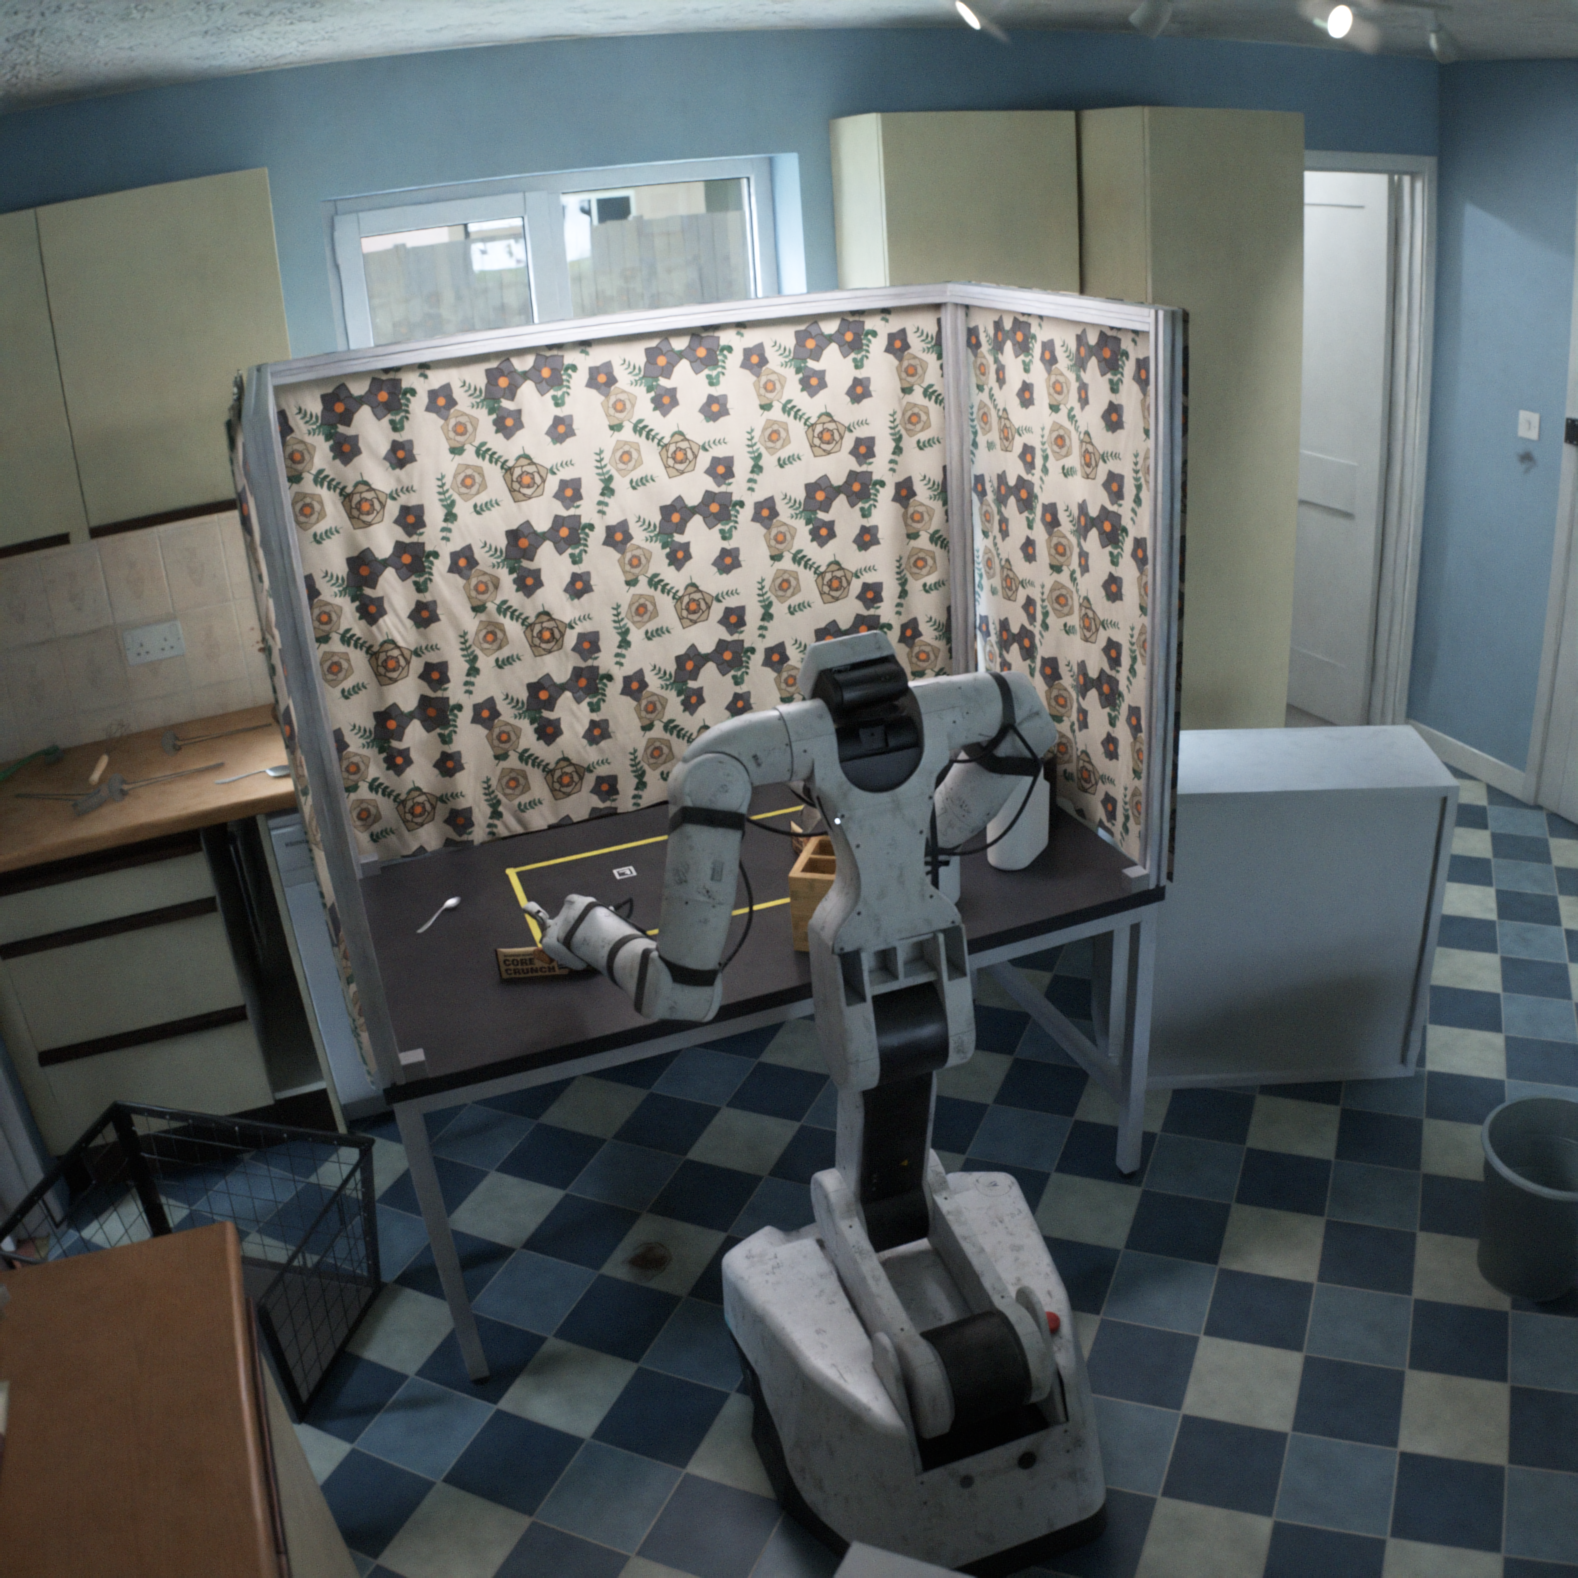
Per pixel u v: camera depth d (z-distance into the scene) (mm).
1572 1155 2555
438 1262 2366
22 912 2716
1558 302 3852
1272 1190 2869
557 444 2764
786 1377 2110
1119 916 2652
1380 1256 2647
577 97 3117
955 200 3260
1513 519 4257
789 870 2809
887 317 2916
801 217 3441
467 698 2887
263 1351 2275
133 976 2866
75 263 2556
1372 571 4791
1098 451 2578
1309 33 3438
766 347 2853
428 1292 2742
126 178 2784
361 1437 2382
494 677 2901
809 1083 3354
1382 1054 3178
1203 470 3481
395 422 2629
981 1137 3123
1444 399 4415
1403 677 4852
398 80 2944
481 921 2689
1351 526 4846
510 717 2943
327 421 2583
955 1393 1917
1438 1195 2790
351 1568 1837
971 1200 2378
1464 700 4654
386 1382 2511
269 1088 3089
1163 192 3151
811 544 3054
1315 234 4609
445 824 2977
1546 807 4384
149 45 2171
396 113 2971
